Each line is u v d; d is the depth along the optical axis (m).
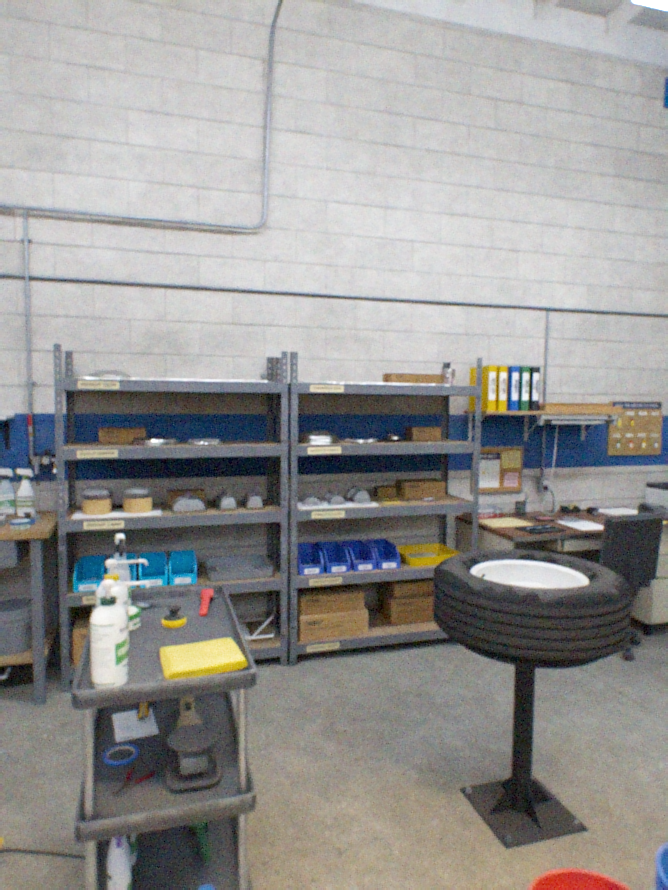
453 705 3.102
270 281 3.845
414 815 2.270
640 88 4.523
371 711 3.035
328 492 3.827
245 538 3.919
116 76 3.507
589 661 2.031
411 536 4.254
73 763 2.579
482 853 2.080
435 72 4.057
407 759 2.627
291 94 3.798
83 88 3.463
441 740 2.778
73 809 2.288
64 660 3.204
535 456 4.495
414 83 4.021
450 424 4.278
